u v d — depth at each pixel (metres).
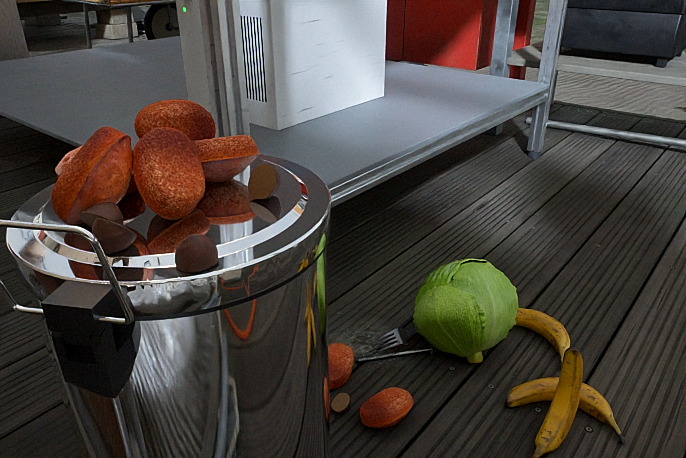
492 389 0.848
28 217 0.446
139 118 0.526
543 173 1.628
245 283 0.385
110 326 0.371
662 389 0.844
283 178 0.502
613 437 0.764
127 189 0.462
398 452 0.747
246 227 0.417
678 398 0.828
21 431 0.780
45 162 1.735
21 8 3.444
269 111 1.236
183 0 1.291
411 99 1.478
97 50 2.177
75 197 0.392
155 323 0.380
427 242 1.261
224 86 0.740
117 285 0.316
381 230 1.314
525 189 1.525
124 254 0.382
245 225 0.420
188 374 0.404
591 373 0.902
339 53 1.322
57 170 0.472
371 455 0.740
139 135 0.533
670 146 1.831
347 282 1.115
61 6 3.621
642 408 0.810
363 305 1.045
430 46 2.209
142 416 0.420
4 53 2.218
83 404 0.437
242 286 0.385
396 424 0.787
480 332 0.830
